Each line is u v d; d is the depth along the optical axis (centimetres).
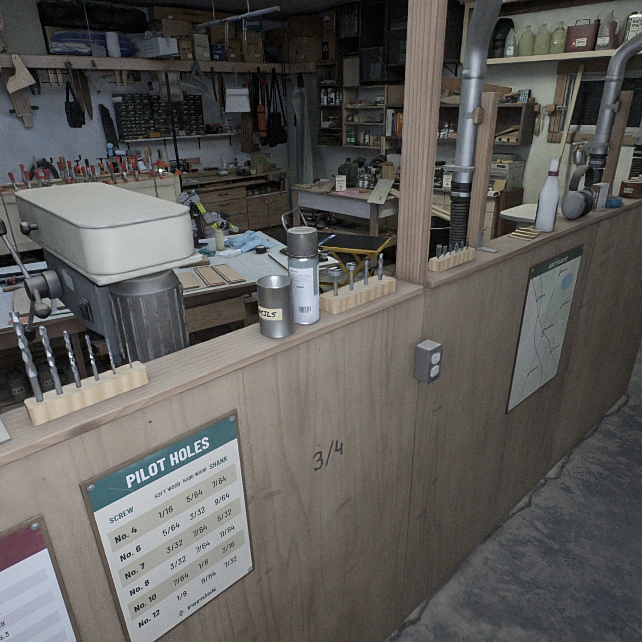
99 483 80.1
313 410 111.9
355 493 134.5
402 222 125.0
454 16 517.4
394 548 160.5
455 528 191.0
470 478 186.3
